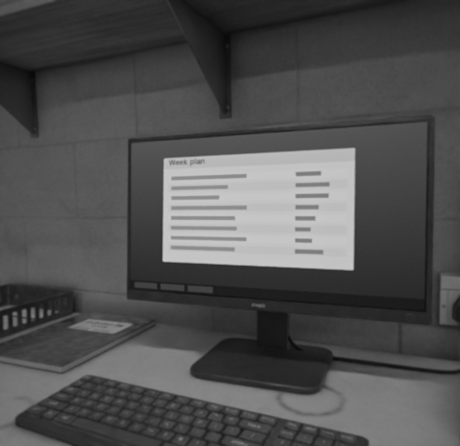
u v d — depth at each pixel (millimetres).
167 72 961
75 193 1100
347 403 604
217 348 802
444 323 723
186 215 758
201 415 530
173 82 956
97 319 997
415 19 748
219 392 644
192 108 941
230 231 727
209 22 827
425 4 739
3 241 1225
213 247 739
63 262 1135
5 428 549
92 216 1082
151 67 977
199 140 748
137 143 794
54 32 868
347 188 657
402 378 685
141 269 792
